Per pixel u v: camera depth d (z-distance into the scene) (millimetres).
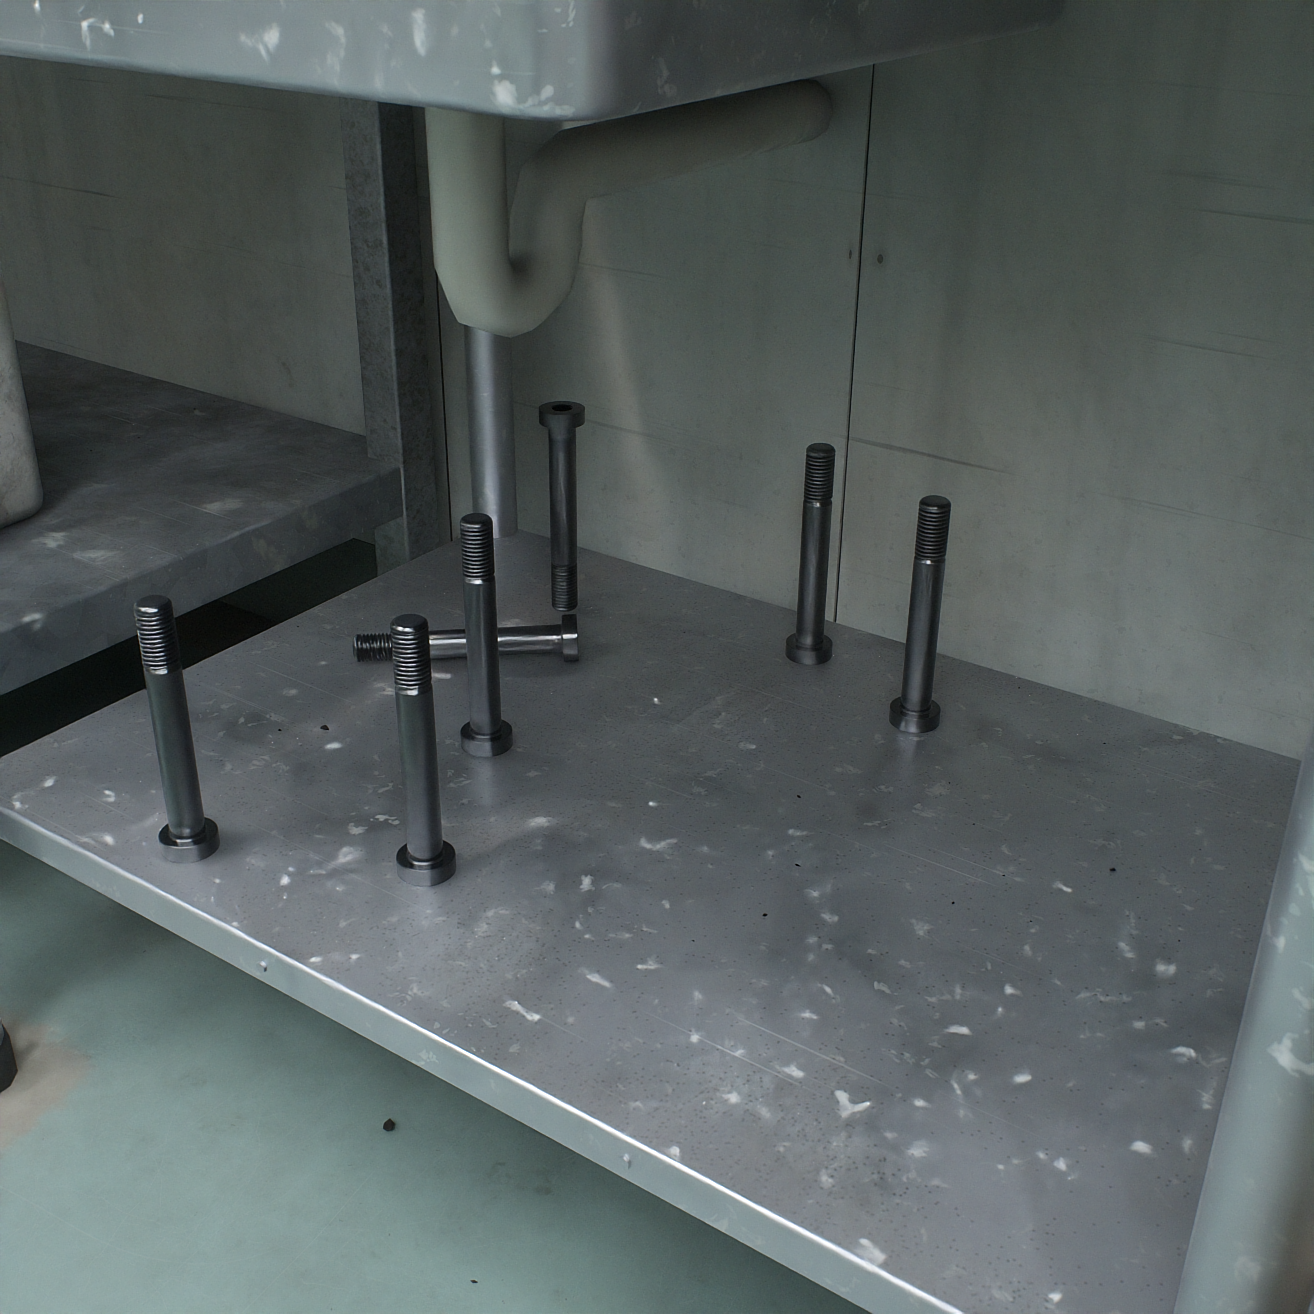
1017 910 816
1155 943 792
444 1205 896
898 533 1101
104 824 882
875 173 1009
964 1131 676
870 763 945
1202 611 992
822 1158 661
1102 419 982
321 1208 893
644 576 1183
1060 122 928
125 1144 936
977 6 674
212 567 1141
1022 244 970
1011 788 921
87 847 861
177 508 1192
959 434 1044
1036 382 999
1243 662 989
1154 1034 731
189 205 1404
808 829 881
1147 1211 637
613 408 1208
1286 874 399
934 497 923
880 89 985
